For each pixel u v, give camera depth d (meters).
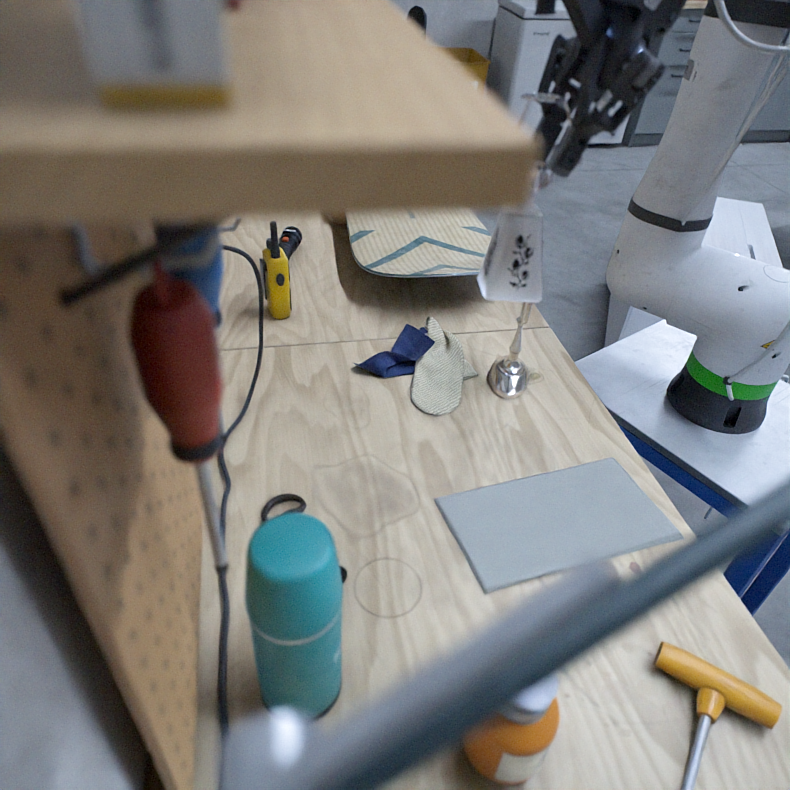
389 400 0.915
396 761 0.131
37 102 0.160
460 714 0.136
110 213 0.152
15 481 0.239
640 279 1.011
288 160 0.152
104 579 0.257
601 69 0.517
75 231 0.249
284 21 0.255
